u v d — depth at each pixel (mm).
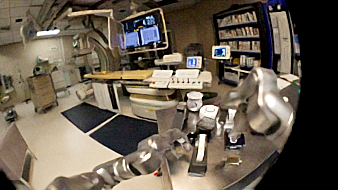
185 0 3528
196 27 4380
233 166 197
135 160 188
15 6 1394
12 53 3402
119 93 3775
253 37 1528
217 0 2782
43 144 1381
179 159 333
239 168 182
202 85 1314
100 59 4040
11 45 3313
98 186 142
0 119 1942
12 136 688
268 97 78
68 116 2458
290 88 336
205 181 203
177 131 308
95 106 2949
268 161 242
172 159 260
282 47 868
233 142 282
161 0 3520
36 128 1858
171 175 271
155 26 2636
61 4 2324
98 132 1807
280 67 1082
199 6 3763
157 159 187
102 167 214
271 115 65
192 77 1556
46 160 1036
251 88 115
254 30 1468
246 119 143
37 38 4462
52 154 1190
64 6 2529
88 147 1438
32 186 496
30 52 4246
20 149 720
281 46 890
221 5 2710
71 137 1672
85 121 2205
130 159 197
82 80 6518
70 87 5679
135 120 2078
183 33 4850
